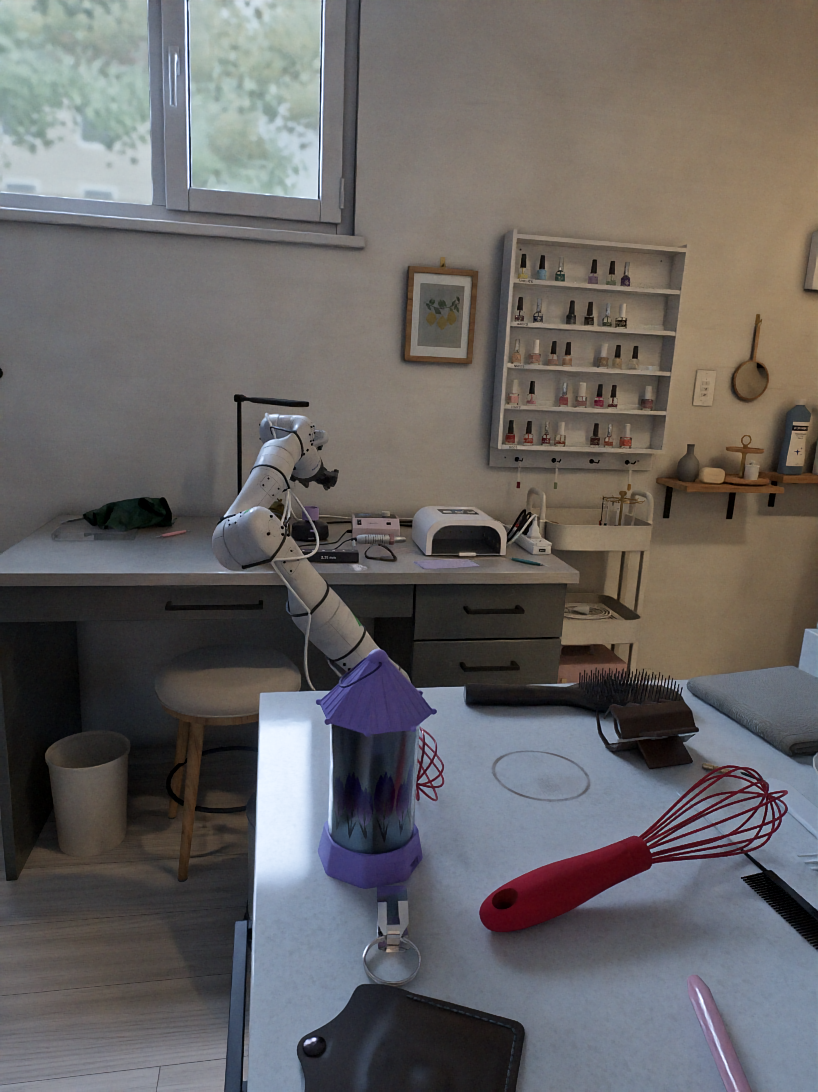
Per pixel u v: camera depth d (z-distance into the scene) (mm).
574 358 2334
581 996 408
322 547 1917
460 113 2126
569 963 431
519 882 459
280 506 1753
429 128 2120
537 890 453
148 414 2159
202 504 2243
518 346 2251
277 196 2111
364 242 2140
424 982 412
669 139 2246
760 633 2698
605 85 2179
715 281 2372
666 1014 399
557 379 2339
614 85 2183
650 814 586
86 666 2291
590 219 2258
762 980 425
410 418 2297
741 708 747
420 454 2328
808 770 666
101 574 1591
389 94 2082
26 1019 1368
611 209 2263
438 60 2085
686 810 549
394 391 2269
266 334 2167
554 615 1825
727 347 2429
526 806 589
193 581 1629
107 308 2077
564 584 1811
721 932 461
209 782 2180
